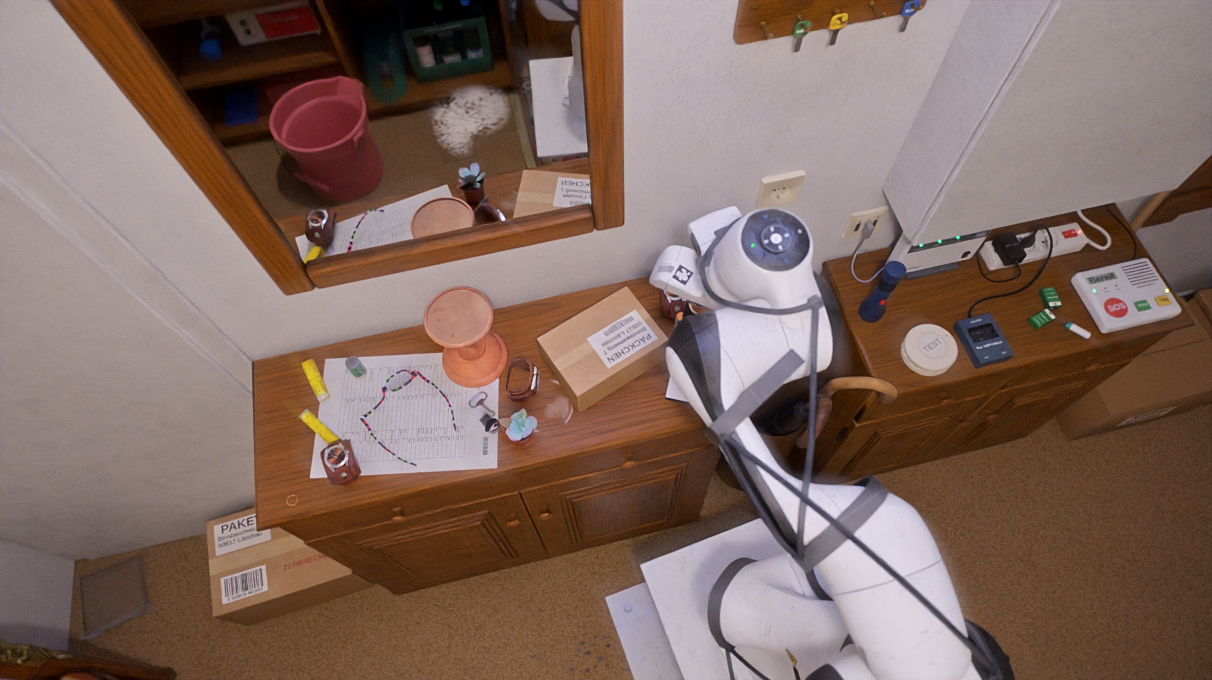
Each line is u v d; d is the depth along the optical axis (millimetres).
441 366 1440
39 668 1559
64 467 1638
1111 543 2149
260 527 1316
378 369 1440
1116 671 2001
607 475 1553
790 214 752
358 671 2036
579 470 1479
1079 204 1416
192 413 1562
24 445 1516
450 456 1360
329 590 2026
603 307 1400
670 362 782
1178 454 2262
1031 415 1952
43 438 1509
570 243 1389
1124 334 1554
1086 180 1341
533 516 1695
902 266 1437
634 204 1330
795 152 1307
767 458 738
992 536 2164
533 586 2127
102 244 1091
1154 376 2133
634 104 1114
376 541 1572
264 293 1305
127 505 1895
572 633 2069
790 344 756
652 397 1404
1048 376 1697
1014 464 2258
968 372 1523
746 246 742
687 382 764
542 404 1402
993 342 1523
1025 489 2223
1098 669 2004
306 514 1322
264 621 2098
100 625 2074
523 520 1705
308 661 2050
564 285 1513
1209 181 1741
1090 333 1542
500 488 1462
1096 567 2120
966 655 683
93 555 2146
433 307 1310
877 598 686
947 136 1220
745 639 1047
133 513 1949
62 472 1657
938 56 1178
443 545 1698
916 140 1313
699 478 1744
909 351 1510
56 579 2092
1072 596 2087
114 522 1971
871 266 1640
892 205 1445
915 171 1338
